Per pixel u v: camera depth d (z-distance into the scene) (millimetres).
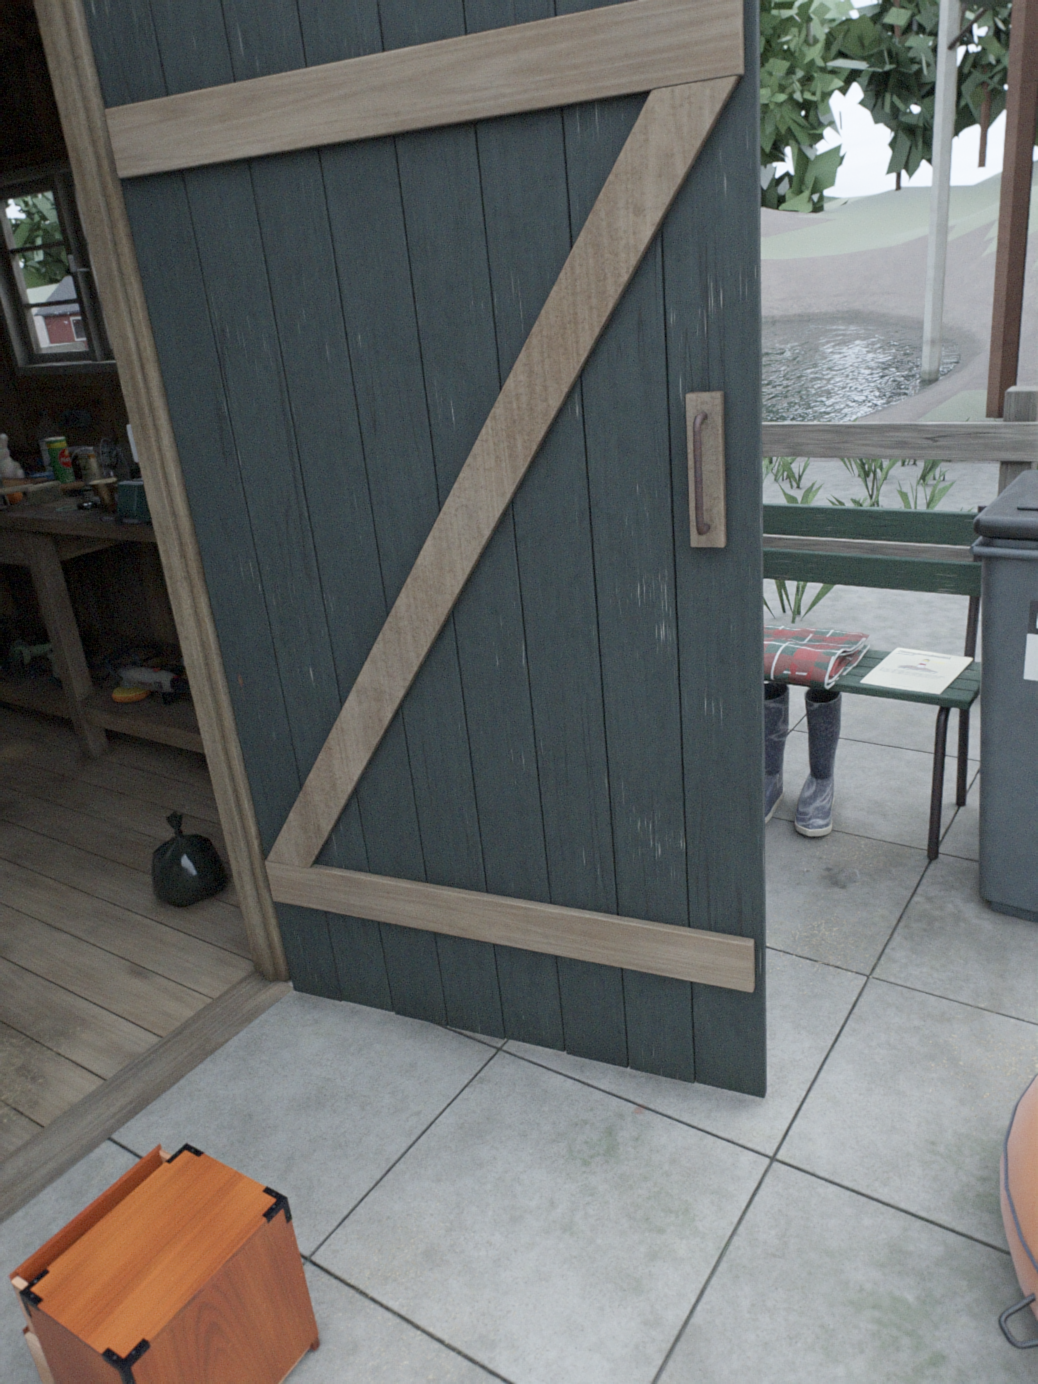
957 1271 1576
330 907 2146
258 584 1925
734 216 1364
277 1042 2200
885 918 2398
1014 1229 1458
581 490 1595
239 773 2181
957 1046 2004
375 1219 1762
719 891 1769
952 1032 2040
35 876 2946
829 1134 1837
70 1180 1904
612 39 1325
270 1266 1437
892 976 2211
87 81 1711
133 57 1625
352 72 1475
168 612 4169
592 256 1437
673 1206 1730
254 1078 2106
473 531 1676
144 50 1613
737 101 1312
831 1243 1640
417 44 1444
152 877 2725
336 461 1755
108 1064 2184
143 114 1633
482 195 1492
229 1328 1384
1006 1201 1500
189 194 1676
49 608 3479
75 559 4420
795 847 2714
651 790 1748
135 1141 1977
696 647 1617
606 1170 1811
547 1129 1909
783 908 2471
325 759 1995
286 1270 1467
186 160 1633
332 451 1750
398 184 1531
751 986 1792
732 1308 1555
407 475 1709
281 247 1646
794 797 2958
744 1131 1861
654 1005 1921
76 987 2443
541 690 1762
